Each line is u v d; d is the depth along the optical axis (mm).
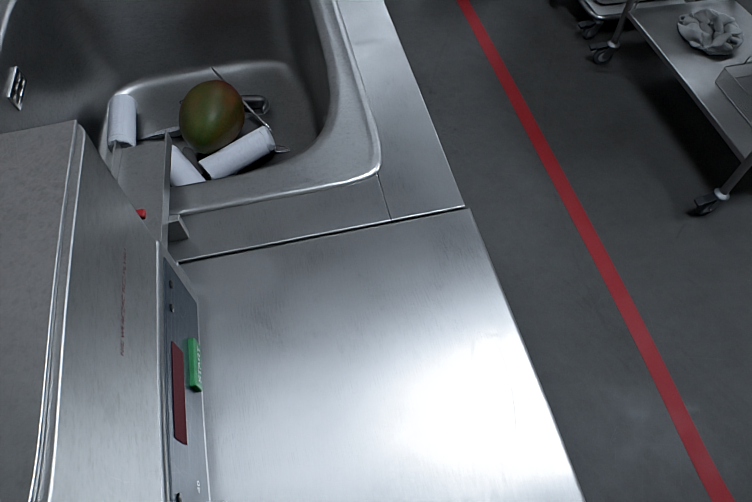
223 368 413
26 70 680
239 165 815
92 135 860
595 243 1542
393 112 567
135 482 235
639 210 1608
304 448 381
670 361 1346
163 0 843
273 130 895
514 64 1976
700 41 1644
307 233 482
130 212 306
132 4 834
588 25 1994
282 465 374
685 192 1648
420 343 424
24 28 696
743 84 1578
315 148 536
